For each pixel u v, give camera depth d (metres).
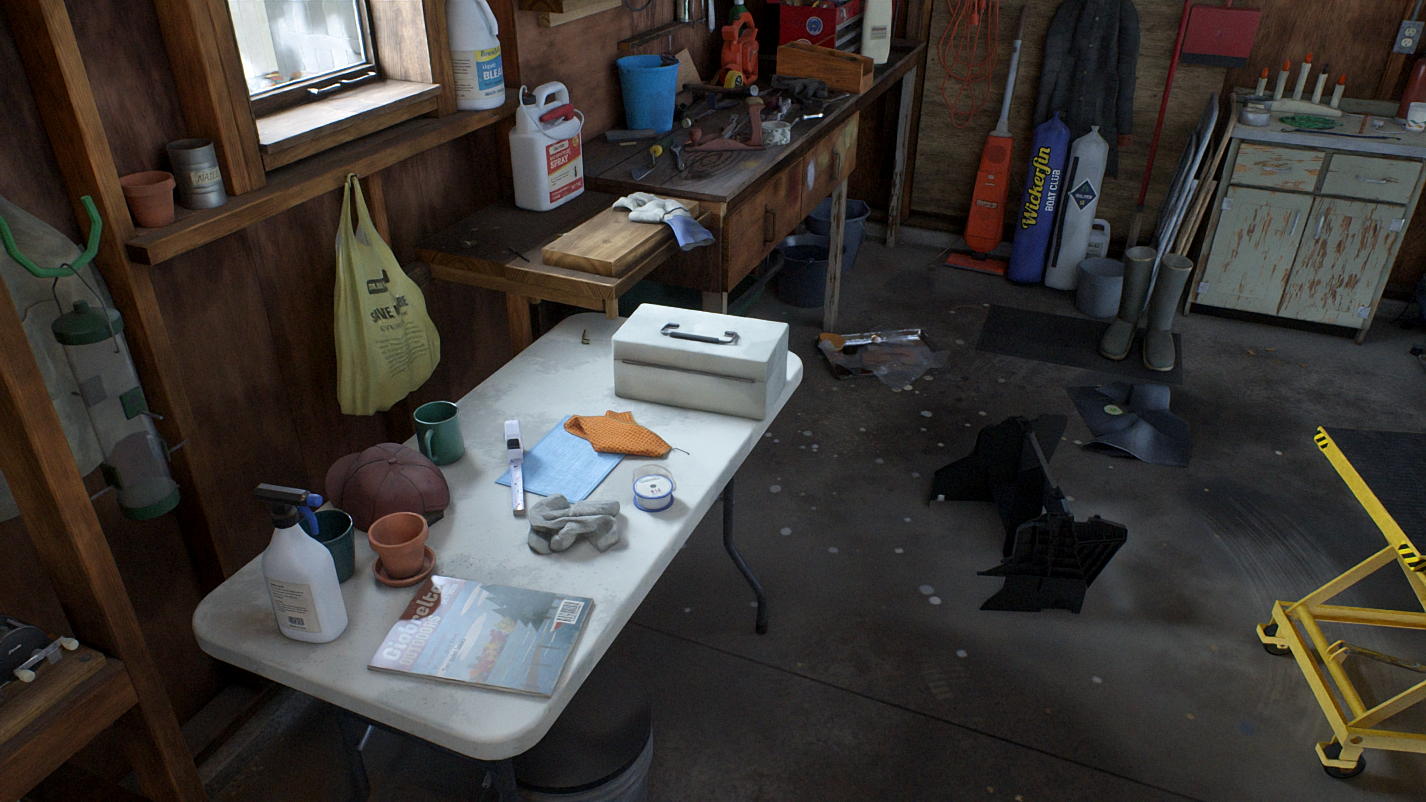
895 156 4.547
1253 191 3.781
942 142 4.581
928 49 4.411
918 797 2.093
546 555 1.617
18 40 1.517
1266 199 3.776
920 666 2.417
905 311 4.164
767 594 2.636
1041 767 2.162
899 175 4.582
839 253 3.834
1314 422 3.420
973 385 3.623
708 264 2.687
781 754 2.186
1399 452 2.096
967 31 4.312
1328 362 3.803
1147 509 2.978
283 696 2.239
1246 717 2.288
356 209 2.227
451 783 2.113
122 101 1.701
